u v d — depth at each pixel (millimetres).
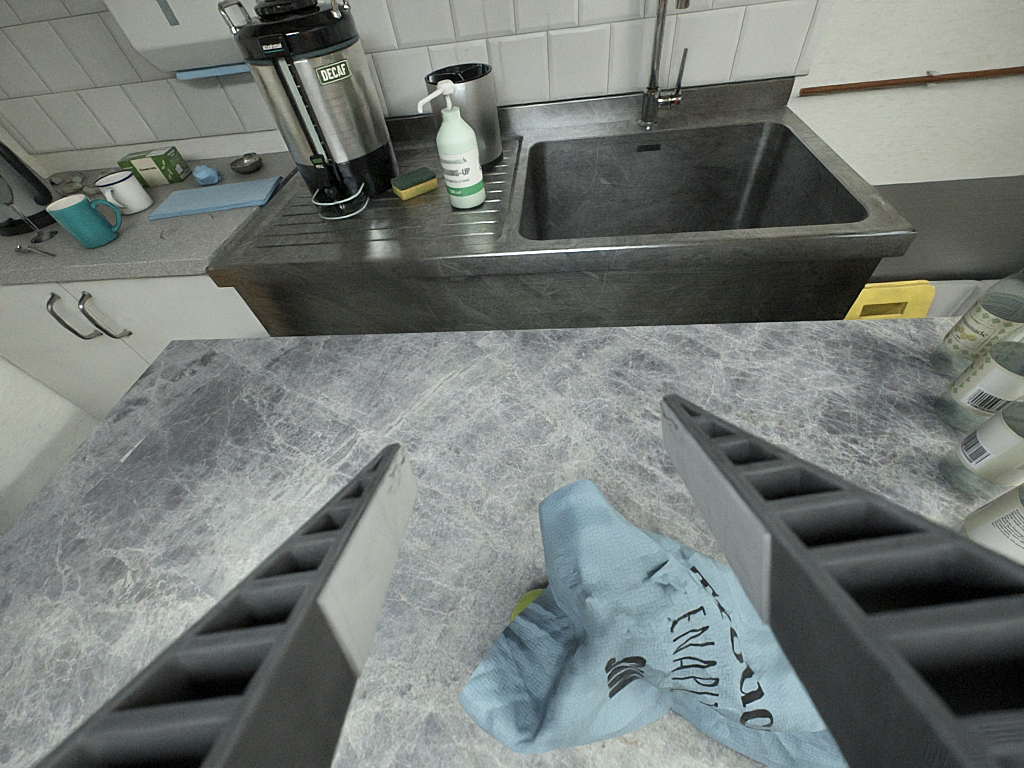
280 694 60
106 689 445
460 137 805
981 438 441
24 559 557
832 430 547
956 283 1382
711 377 627
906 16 940
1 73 1178
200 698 70
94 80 1172
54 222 1103
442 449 597
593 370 662
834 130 1119
